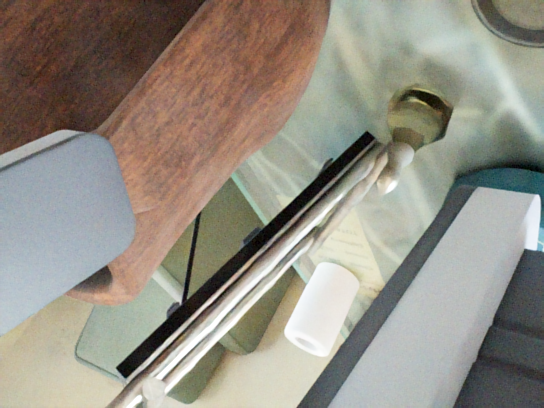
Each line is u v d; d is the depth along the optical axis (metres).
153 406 0.241
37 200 0.078
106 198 0.088
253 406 1.800
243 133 0.203
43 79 0.151
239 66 0.139
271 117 0.214
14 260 0.076
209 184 0.199
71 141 0.081
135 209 0.128
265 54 0.146
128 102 0.118
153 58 0.166
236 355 1.964
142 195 0.121
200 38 0.132
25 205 0.076
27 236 0.077
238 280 0.271
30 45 0.154
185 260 1.536
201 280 1.598
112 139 0.114
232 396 1.860
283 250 0.282
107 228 0.089
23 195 0.076
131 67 0.162
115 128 0.115
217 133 0.187
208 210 1.585
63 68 0.153
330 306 0.474
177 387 1.758
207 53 0.133
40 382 2.318
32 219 0.077
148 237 0.173
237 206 1.686
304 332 0.462
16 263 0.077
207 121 0.131
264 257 0.277
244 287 0.269
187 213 0.194
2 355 2.532
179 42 0.128
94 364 1.915
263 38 0.146
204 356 1.834
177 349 0.250
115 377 1.833
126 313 1.897
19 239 0.076
